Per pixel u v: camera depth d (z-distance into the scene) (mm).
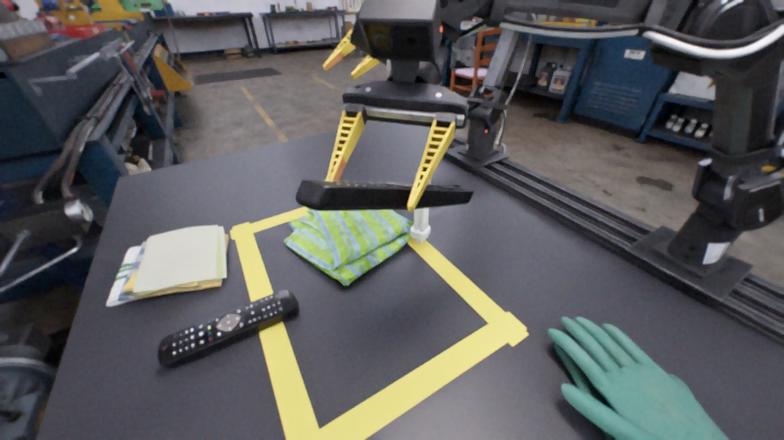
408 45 269
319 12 7764
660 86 2475
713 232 459
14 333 837
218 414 362
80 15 2117
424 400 370
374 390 381
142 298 508
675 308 470
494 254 576
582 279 521
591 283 514
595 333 395
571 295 494
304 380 392
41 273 1086
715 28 294
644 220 1790
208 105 4018
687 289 490
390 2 253
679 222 1767
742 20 289
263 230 652
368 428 347
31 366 755
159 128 2073
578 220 629
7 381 708
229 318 445
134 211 723
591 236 603
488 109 774
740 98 351
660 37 301
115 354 427
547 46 3848
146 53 2677
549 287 509
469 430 343
